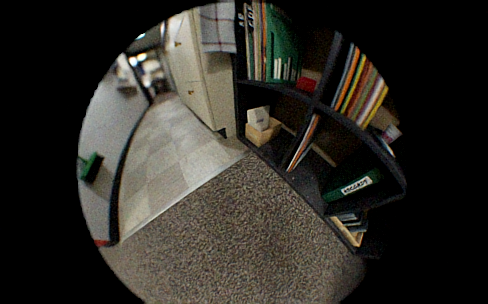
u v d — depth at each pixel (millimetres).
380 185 106
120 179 427
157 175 469
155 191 409
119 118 543
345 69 67
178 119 887
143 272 152
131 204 343
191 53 182
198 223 339
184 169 493
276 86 207
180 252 258
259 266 244
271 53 171
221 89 352
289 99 471
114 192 323
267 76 233
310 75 278
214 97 364
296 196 401
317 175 427
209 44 141
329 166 460
